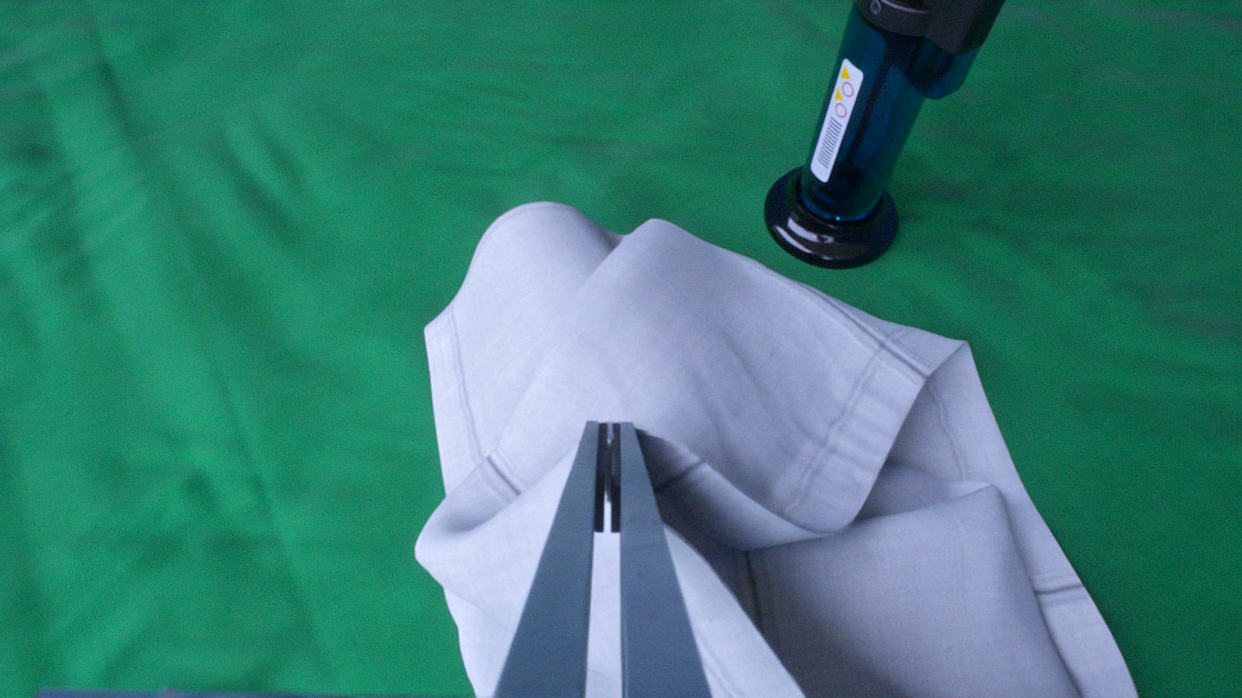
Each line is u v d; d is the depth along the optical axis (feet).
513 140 1.092
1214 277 0.955
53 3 1.269
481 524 0.645
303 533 0.792
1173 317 0.924
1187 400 0.865
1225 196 1.025
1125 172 1.050
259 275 0.969
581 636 0.315
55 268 0.977
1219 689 0.708
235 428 0.856
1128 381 0.879
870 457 0.745
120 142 1.096
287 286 0.959
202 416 0.865
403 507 0.806
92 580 0.769
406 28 1.227
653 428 0.675
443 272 0.969
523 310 0.746
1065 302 0.937
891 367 0.808
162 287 0.960
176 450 0.843
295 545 0.786
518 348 0.749
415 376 0.890
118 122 1.118
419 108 1.128
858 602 0.676
